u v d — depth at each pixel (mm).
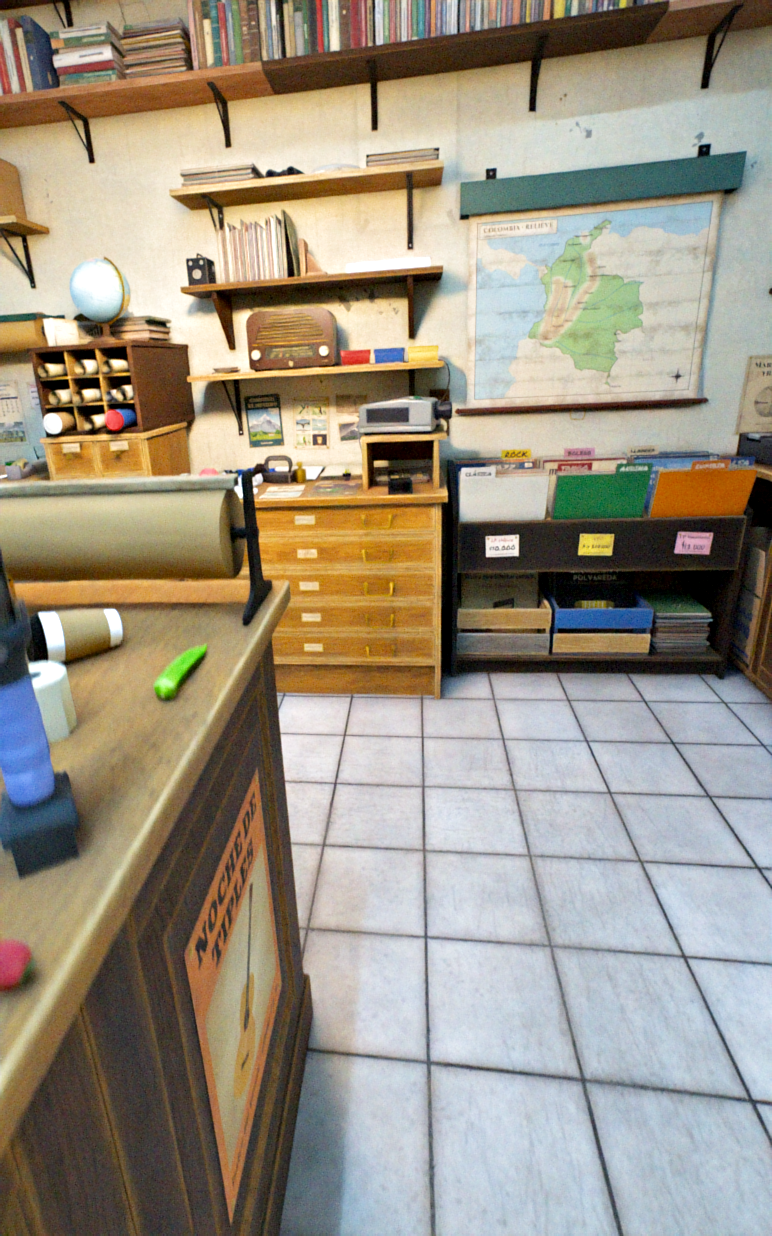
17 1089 319
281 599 954
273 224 2397
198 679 705
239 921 809
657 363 2560
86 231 2713
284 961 1098
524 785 1970
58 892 419
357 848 1753
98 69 2332
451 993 1333
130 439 2366
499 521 2432
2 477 2652
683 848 1683
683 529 2346
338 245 2600
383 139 2454
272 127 2490
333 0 2169
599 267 2480
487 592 2728
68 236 2729
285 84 2357
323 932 1496
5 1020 337
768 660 2327
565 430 2724
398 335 2686
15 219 2502
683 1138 1074
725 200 2375
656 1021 1257
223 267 2474
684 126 2317
